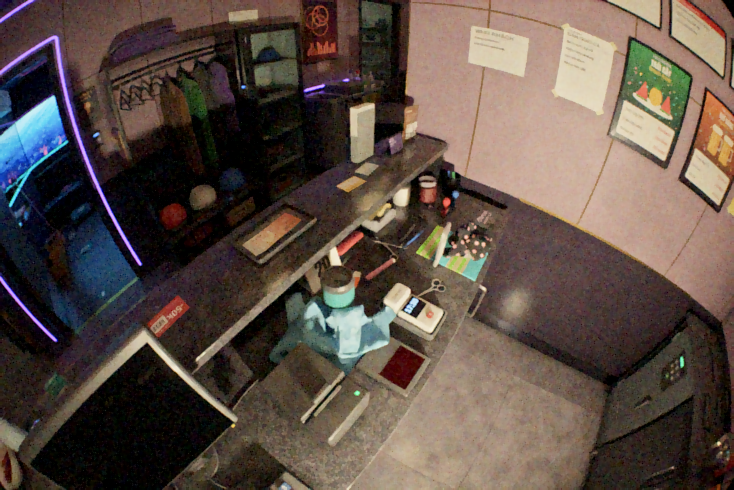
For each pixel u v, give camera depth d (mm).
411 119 1120
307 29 2273
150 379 279
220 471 449
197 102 1441
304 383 528
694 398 356
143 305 553
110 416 223
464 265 918
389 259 948
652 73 428
